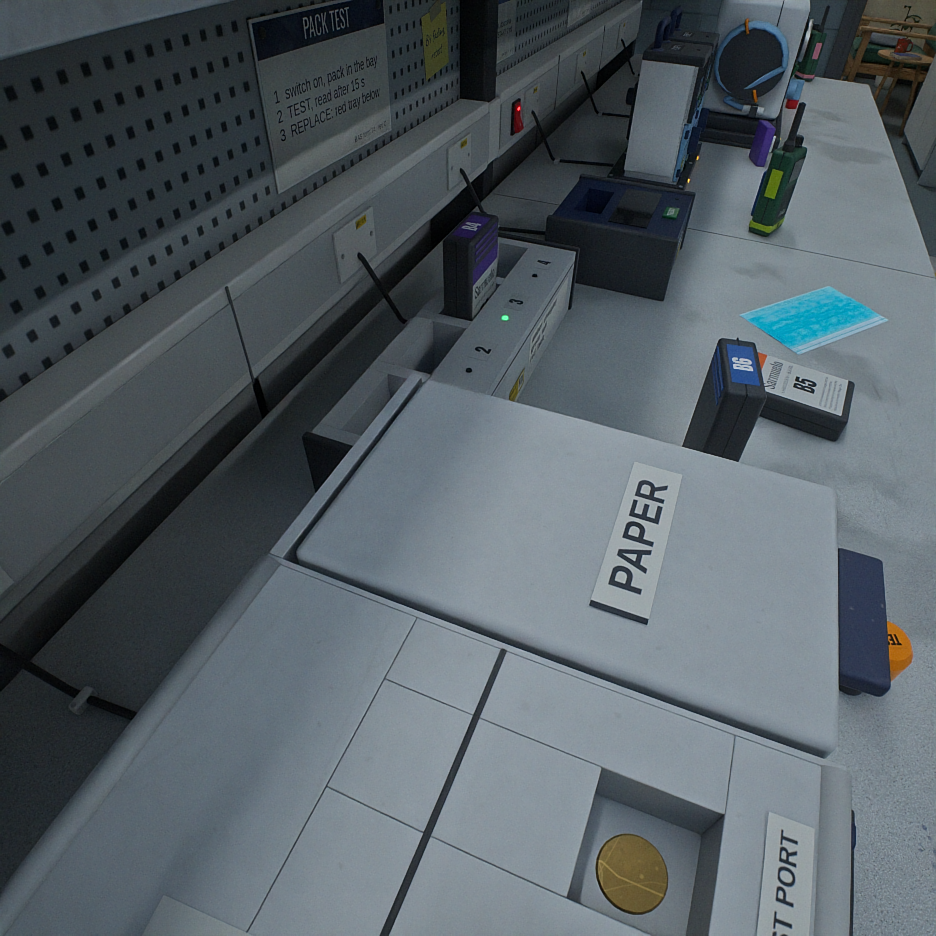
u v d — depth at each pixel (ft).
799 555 0.582
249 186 1.846
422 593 0.551
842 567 0.582
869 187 3.582
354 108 2.213
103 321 1.504
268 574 0.567
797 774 0.445
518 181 3.509
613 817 0.478
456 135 2.735
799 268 2.802
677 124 3.141
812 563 0.575
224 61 1.610
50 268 1.332
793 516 0.617
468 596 0.548
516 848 0.412
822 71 8.095
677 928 0.424
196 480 2.303
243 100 1.717
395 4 2.265
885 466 1.876
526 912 0.385
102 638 1.438
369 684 0.496
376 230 2.313
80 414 1.336
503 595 0.549
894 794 1.197
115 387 1.406
